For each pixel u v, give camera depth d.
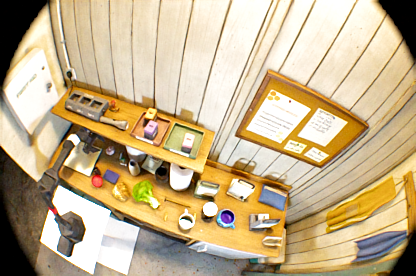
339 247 1.103
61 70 0.918
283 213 1.257
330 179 1.131
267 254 1.084
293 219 1.859
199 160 0.951
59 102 0.932
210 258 1.787
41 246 1.292
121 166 1.188
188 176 1.030
